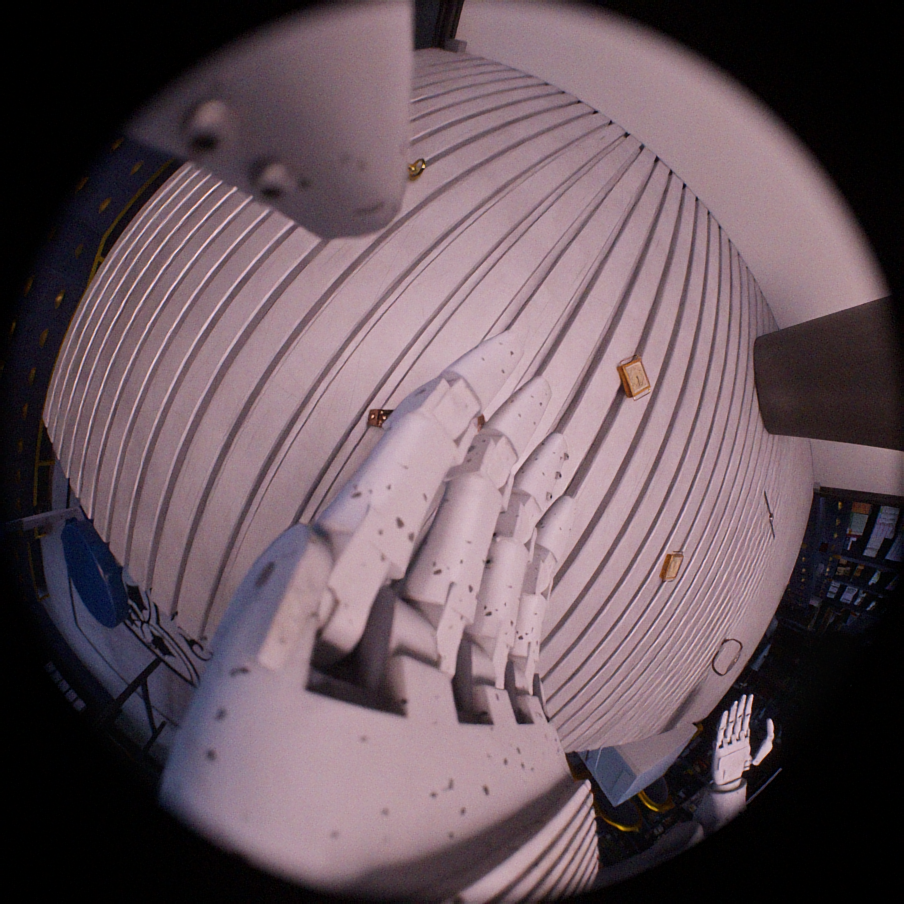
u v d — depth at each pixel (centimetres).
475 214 16.7
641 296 18.2
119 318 10.2
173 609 12.5
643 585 19.4
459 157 15.0
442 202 15.0
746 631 28.9
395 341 14.9
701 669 24.8
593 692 19.2
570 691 18.5
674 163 19.3
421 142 14.4
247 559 13.6
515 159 15.9
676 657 22.1
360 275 14.4
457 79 14.3
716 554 22.3
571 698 19.1
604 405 17.5
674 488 19.4
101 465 10.8
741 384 22.0
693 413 19.6
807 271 13.3
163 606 11.9
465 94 14.7
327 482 15.7
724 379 21.1
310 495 14.9
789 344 16.2
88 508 9.8
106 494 10.6
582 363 17.1
